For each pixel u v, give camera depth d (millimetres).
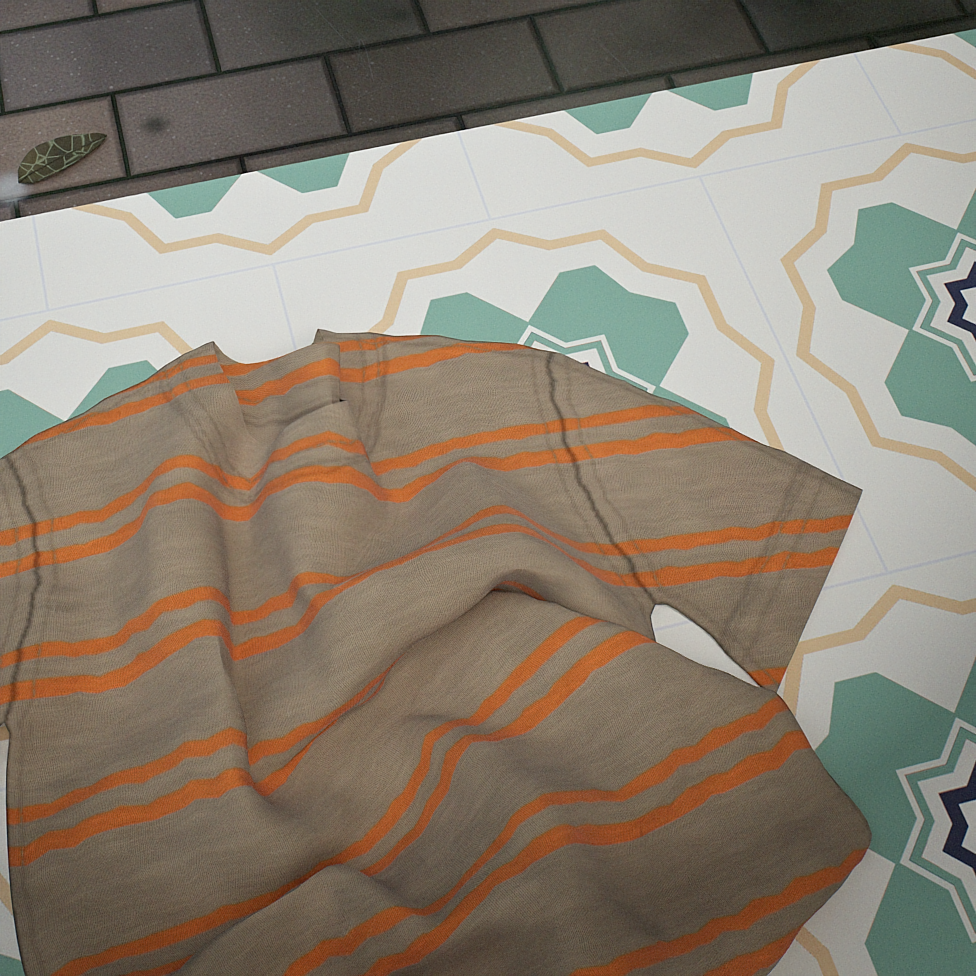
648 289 578
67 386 556
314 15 1648
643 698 465
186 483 511
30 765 475
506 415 544
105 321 572
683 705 464
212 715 462
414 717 481
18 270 586
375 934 425
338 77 1598
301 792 468
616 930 412
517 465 534
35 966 443
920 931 449
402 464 534
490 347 561
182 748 460
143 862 450
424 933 418
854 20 1636
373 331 568
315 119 1566
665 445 537
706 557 514
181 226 597
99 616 501
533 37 1627
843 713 486
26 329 570
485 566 478
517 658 479
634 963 406
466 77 1596
